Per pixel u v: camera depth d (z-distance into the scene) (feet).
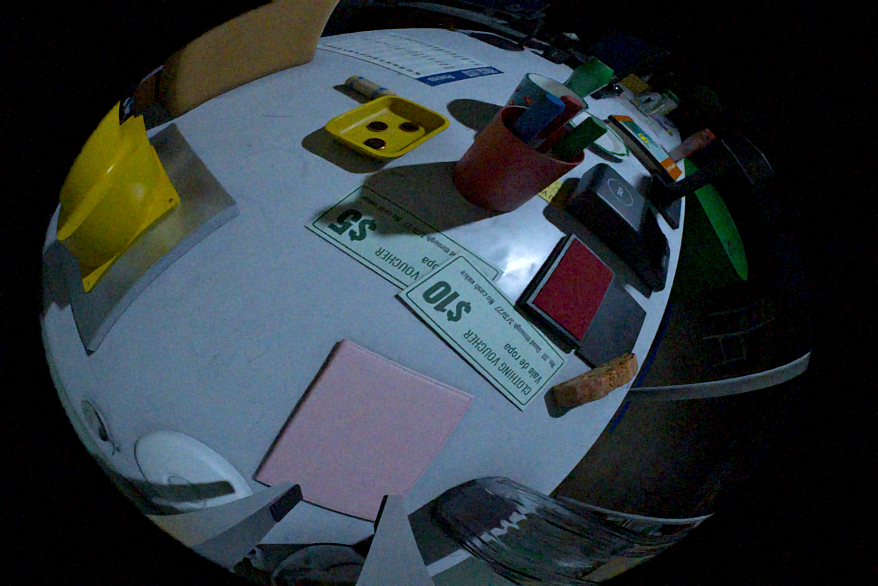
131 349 0.489
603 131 0.516
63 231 0.207
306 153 0.779
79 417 0.253
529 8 1.949
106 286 0.446
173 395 0.506
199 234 0.597
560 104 0.481
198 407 0.523
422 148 0.902
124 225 0.427
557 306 0.828
